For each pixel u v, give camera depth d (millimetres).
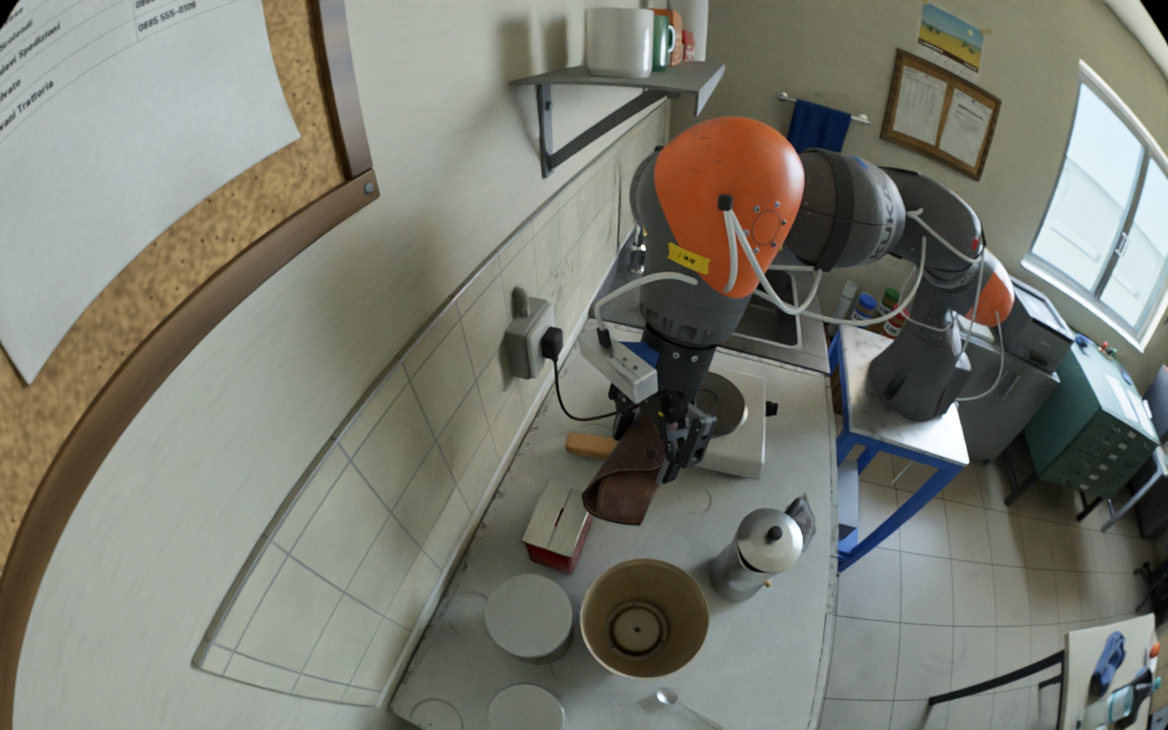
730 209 276
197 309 160
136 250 114
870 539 1096
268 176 185
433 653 509
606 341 372
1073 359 1016
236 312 201
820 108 1206
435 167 350
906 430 814
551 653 439
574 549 551
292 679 262
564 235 704
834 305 1863
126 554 128
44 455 74
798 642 501
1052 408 1157
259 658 226
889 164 1284
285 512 259
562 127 589
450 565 557
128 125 85
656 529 651
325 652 310
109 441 114
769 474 711
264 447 243
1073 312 1121
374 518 375
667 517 666
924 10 735
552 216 631
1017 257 1192
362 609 369
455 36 297
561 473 727
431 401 439
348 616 346
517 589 465
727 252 307
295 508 270
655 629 523
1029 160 875
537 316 601
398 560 428
